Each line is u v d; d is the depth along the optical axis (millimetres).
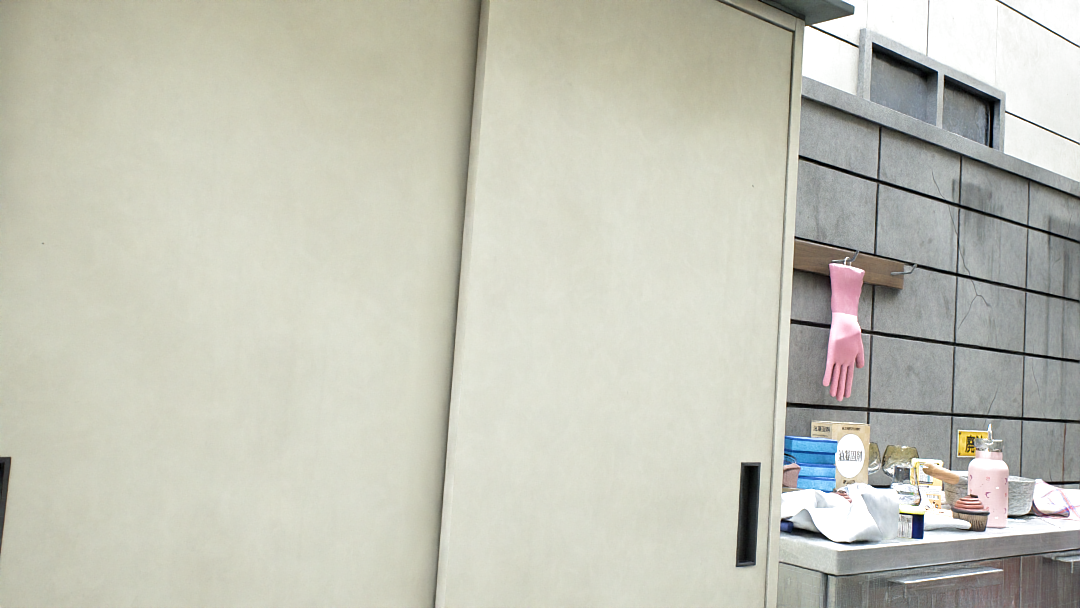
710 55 1342
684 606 1288
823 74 3263
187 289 927
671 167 1291
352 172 1035
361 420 1035
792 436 2098
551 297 1163
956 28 3787
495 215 1115
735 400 1358
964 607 1648
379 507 1046
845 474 2141
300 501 991
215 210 945
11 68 839
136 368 897
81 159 872
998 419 2851
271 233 979
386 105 1061
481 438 1097
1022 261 2956
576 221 1189
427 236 1090
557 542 1160
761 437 1390
